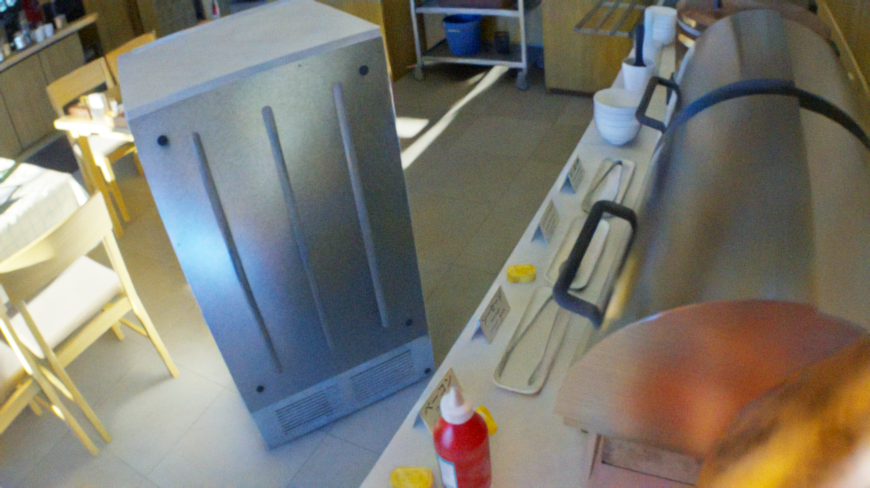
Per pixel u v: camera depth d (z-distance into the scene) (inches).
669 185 23.47
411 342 73.00
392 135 58.30
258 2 172.05
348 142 56.17
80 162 122.33
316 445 71.04
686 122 27.76
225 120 49.38
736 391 16.83
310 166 55.56
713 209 19.37
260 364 63.37
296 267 59.98
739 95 27.83
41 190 75.51
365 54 52.87
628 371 18.56
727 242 17.39
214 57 52.57
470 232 103.37
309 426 71.46
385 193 61.09
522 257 41.72
